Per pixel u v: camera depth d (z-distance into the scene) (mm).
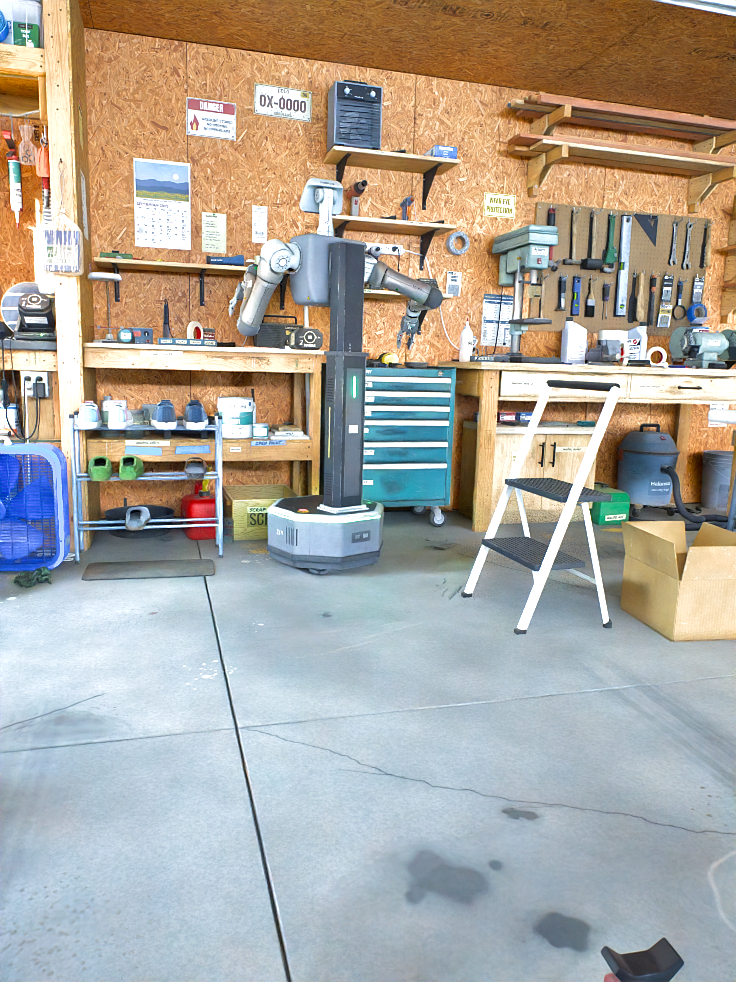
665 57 3677
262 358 3426
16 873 1243
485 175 4184
